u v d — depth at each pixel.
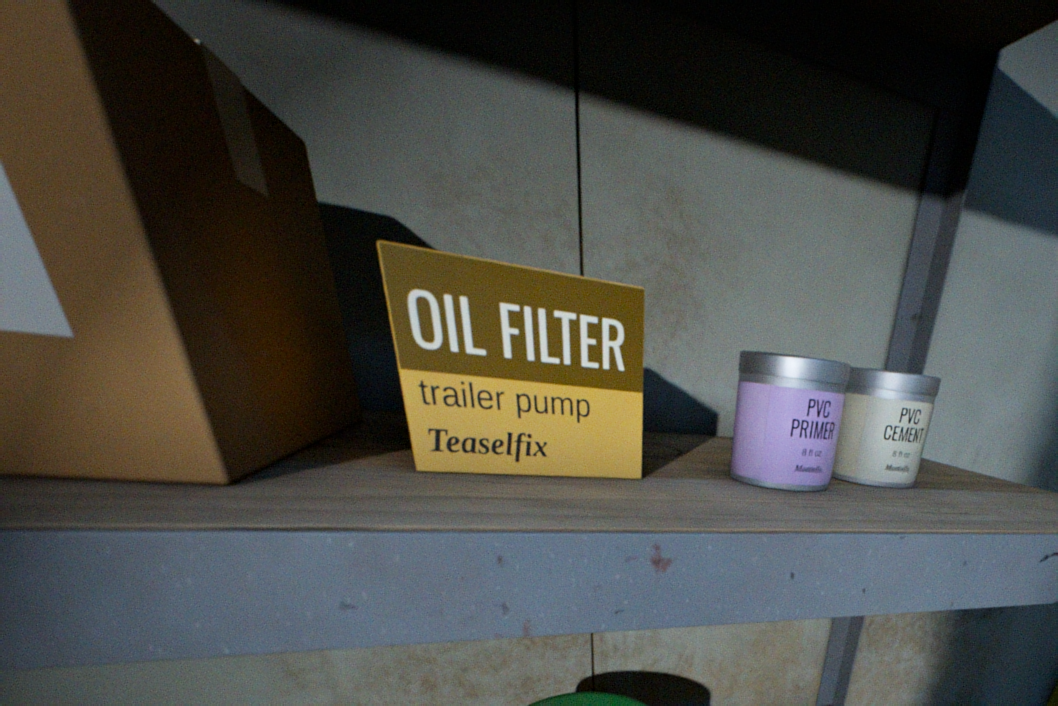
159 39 0.237
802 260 0.650
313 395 0.379
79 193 0.209
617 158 0.544
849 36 0.559
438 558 0.253
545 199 0.539
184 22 0.414
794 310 0.674
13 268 0.213
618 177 0.551
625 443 0.380
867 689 1.055
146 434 0.249
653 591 0.301
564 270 0.571
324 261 0.420
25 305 0.219
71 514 0.212
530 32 0.482
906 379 0.445
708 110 0.552
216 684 0.638
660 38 0.514
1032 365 0.839
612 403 0.365
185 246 0.245
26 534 0.198
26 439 0.238
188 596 0.225
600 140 0.533
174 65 0.247
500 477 0.352
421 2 0.451
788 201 0.616
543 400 0.348
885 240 0.673
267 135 0.337
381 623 0.257
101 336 0.230
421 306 0.303
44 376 0.230
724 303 0.642
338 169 0.479
